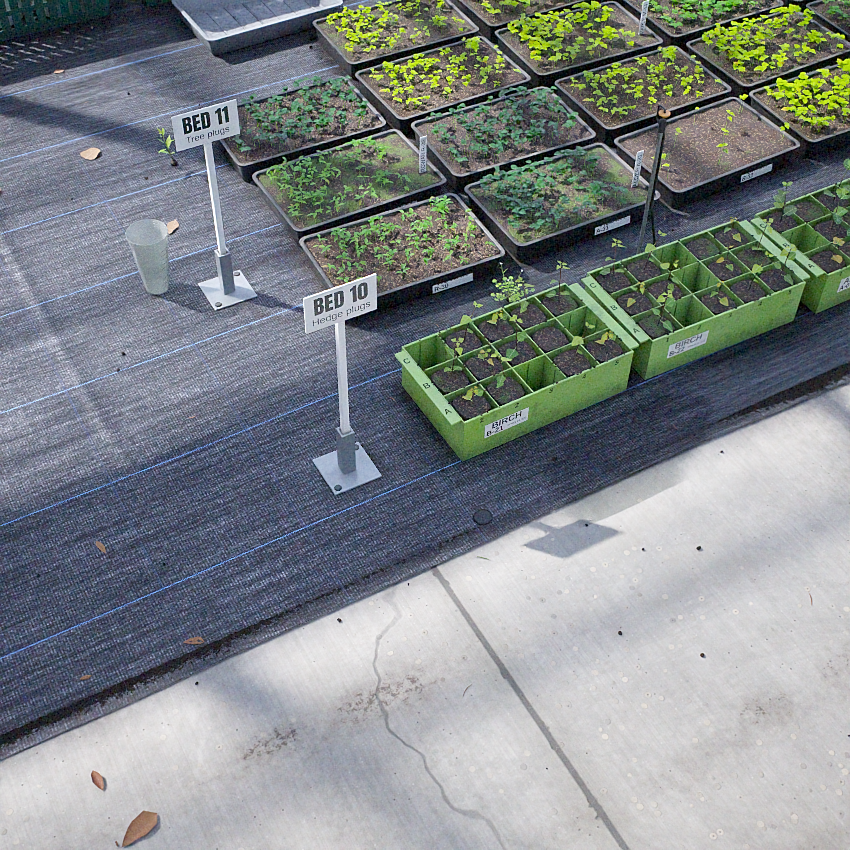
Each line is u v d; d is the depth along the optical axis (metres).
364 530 2.016
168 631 1.877
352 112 2.764
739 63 2.880
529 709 1.797
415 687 1.819
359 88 2.919
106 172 2.678
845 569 1.978
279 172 2.608
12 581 1.937
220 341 2.318
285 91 2.783
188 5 3.115
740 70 2.857
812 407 2.224
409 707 1.796
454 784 1.715
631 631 1.891
